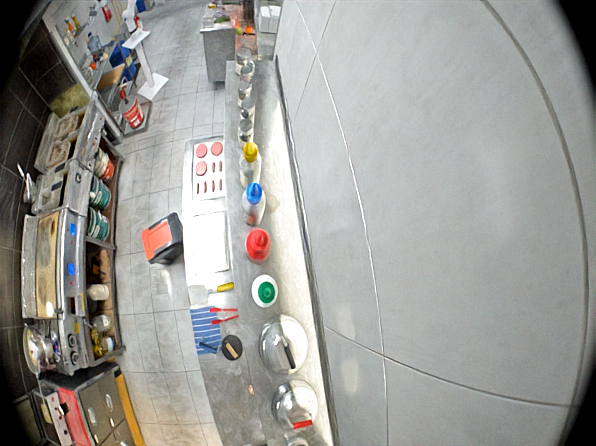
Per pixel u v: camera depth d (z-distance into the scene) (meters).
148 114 1.831
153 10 2.214
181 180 1.883
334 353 0.479
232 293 1.049
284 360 0.461
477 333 0.112
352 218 0.345
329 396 0.518
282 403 0.449
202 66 2.263
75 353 0.581
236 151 0.613
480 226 0.114
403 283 0.227
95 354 0.990
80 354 0.631
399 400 0.222
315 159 0.481
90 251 1.223
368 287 0.312
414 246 0.205
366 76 0.240
